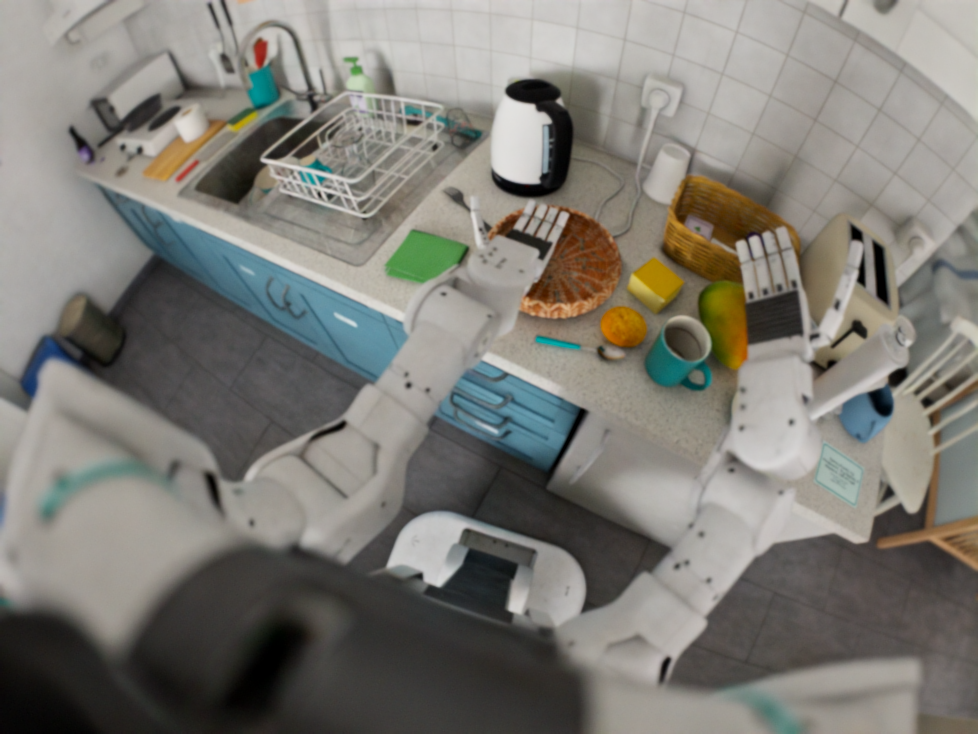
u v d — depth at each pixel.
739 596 1.291
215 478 0.268
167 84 1.095
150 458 0.171
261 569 0.098
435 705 0.074
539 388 0.801
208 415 1.564
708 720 0.083
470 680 0.084
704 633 1.244
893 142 0.453
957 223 0.458
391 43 0.815
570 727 0.075
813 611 1.237
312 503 0.373
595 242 0.746
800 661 1.156
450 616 0.124
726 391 0.642
